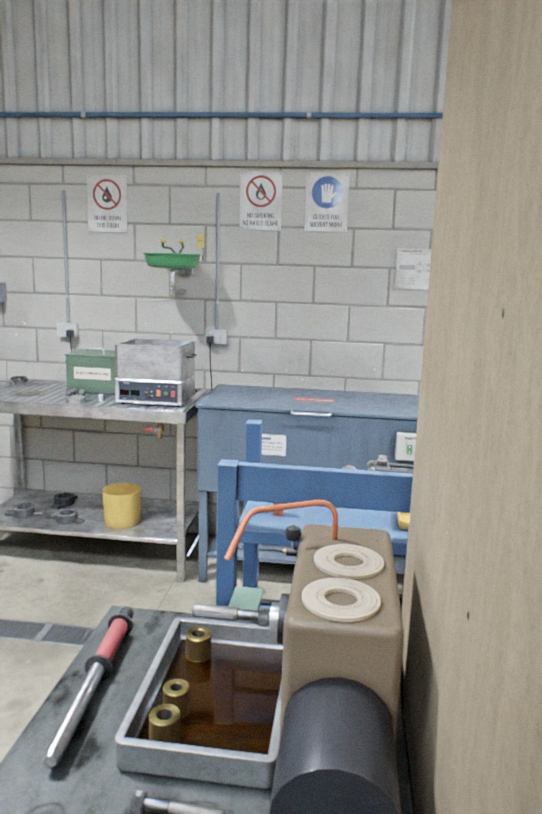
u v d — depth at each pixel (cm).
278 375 358.4
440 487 89.8
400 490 129.1
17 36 337.9
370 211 333.4
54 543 366.3
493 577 56.8
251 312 352.7
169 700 101.4
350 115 321.4
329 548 104.6
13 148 348.4
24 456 389.1
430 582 94.1
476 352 69.9
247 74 326.6
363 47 315.7
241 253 346.6
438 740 79.9
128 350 310.6
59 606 300.6
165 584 323.9
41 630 280.9
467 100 85.4
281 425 302.6
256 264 346.9
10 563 341.0
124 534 329.0
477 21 81.1
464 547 70.5
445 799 73.2
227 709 104.7
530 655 45.0
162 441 375.6
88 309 364.3
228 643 122.8
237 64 327.0
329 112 323.2
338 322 347.8
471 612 65.0
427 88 318.1
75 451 384.2
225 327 356.4
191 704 105.6
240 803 88.1
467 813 61.7
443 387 92.2
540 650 42.9
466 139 84.4
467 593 67.5
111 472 384.0
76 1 328.7
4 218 359.4
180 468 312.9
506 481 54.2
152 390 313.1
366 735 75.6
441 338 97.0
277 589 322.2
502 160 62.6
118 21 329.9
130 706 106.6
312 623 84.4
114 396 335.4
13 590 313.7
